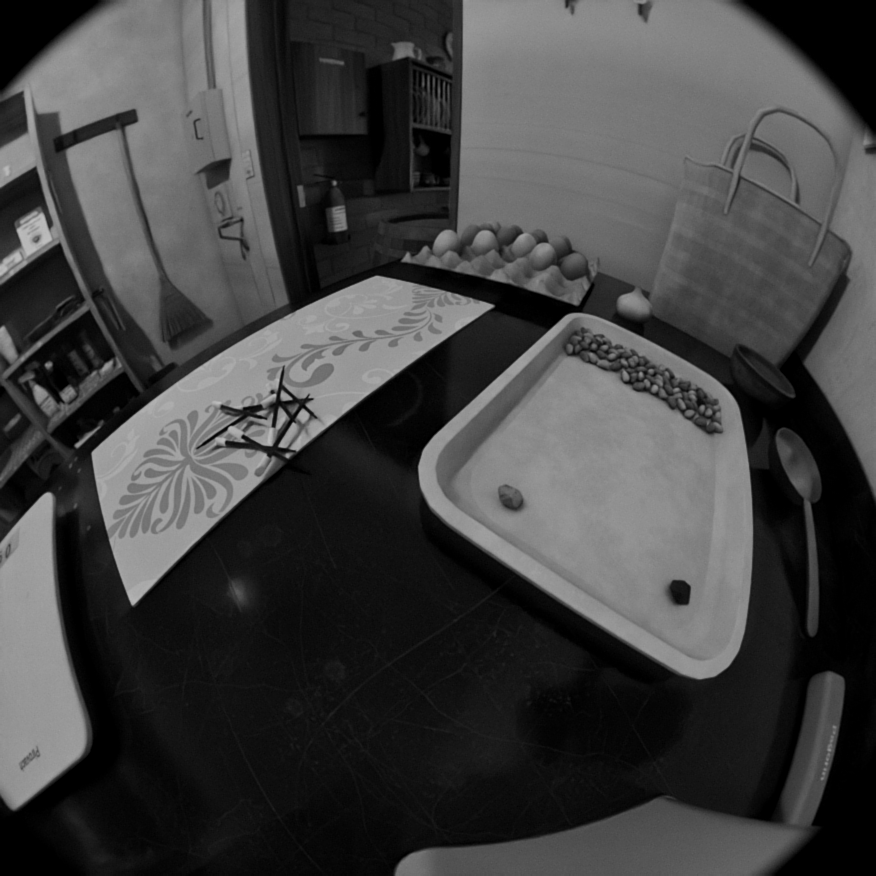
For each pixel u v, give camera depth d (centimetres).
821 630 6.9
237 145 71.6
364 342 26.2
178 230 106.5
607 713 8.6
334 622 11.9
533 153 39.1
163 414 20.8
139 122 49.2
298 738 8.3
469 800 6.8
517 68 26.1
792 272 15.7
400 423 19.8
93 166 46.7
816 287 13.7
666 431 18.9
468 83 32.7
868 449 8.6
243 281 139.3
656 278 36.7
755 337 24.9
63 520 13.6
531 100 30.6
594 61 18.5
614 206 38.0
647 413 20.2
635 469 16.7
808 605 8.1
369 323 28.8
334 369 23.6
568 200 42.5
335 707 9.4
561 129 32.5
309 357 24.9
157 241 100.4
